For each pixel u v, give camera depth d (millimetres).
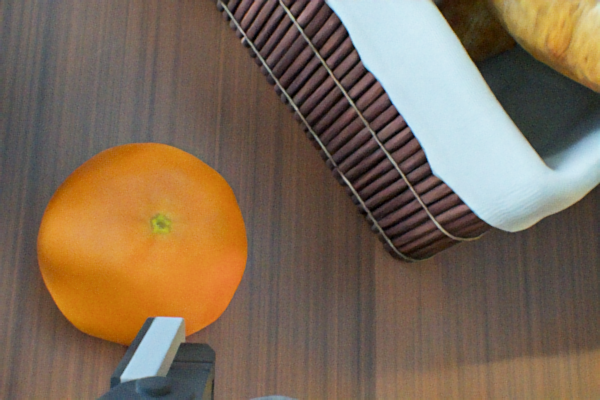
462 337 342
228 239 270
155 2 335
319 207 336
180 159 275
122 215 259
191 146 326
